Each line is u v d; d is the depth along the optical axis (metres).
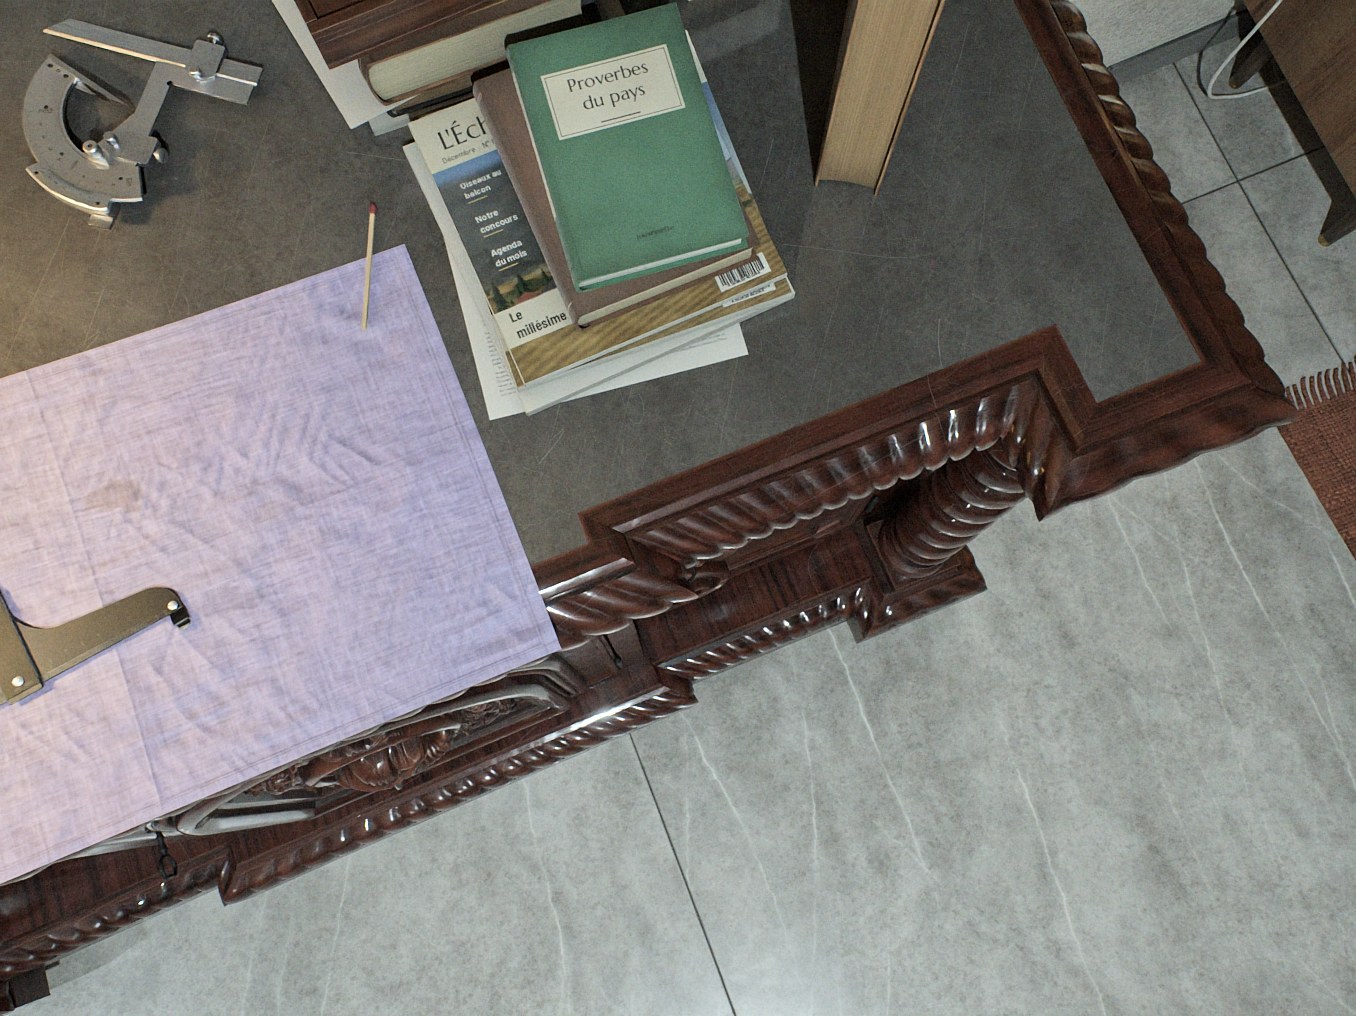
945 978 1.614
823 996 1.608
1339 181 1.883
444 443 0.792
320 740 0.747
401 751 1.103
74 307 0.814
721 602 1.538
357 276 0.820
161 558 0.774
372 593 0.769
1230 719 1.694
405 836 1.653
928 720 1.691
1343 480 1.770
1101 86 0.868
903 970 1.616
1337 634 1.723
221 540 0.777
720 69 0.858
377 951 1.620
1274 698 1.702
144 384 0.801
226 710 0.752
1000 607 1.729
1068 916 1.633
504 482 0.787
